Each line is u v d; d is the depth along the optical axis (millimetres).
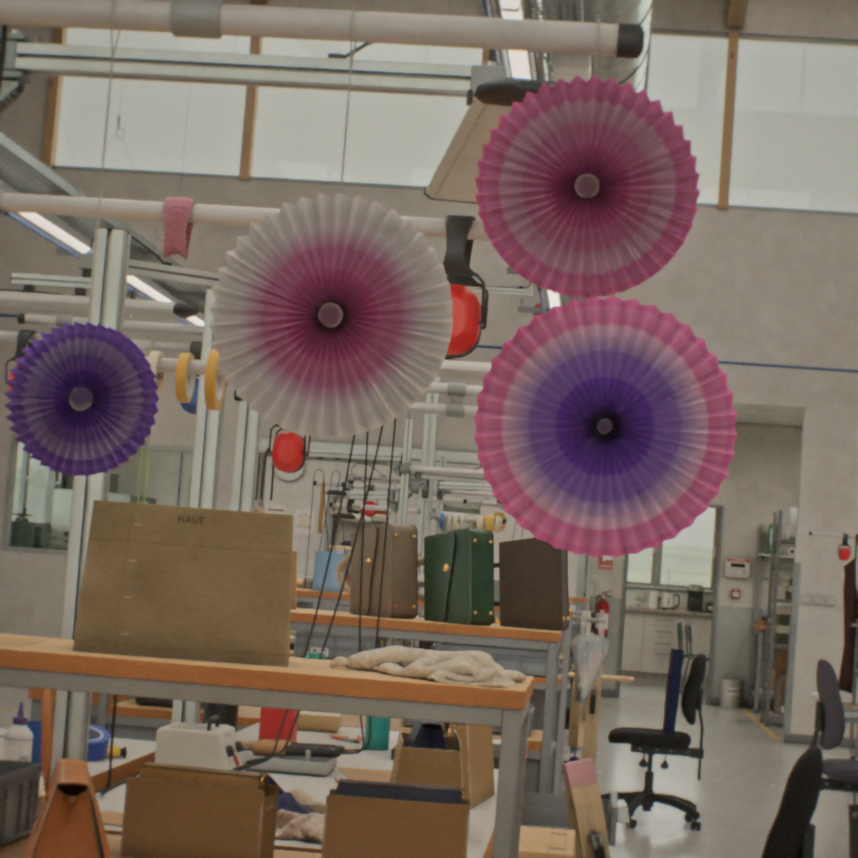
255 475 5744
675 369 2937
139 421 1822
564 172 1804
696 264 17155
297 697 3064
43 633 17395
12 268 17639
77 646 3188
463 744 4271
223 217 2995
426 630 6159
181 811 3259
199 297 15374
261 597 3214
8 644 3218
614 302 2943
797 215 17114
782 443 21454
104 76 3042
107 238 4032
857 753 14492
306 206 1822
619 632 21457
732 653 21345
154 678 3080
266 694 3068
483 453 2948
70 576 3975
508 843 3023
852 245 17059
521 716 3055
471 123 2670
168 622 3201
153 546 3212
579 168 1805
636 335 2949
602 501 2935
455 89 2972
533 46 1813
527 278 1805
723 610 21384
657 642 24502
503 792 3029
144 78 3037
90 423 1823
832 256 17066
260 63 2999
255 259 1833
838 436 16959
